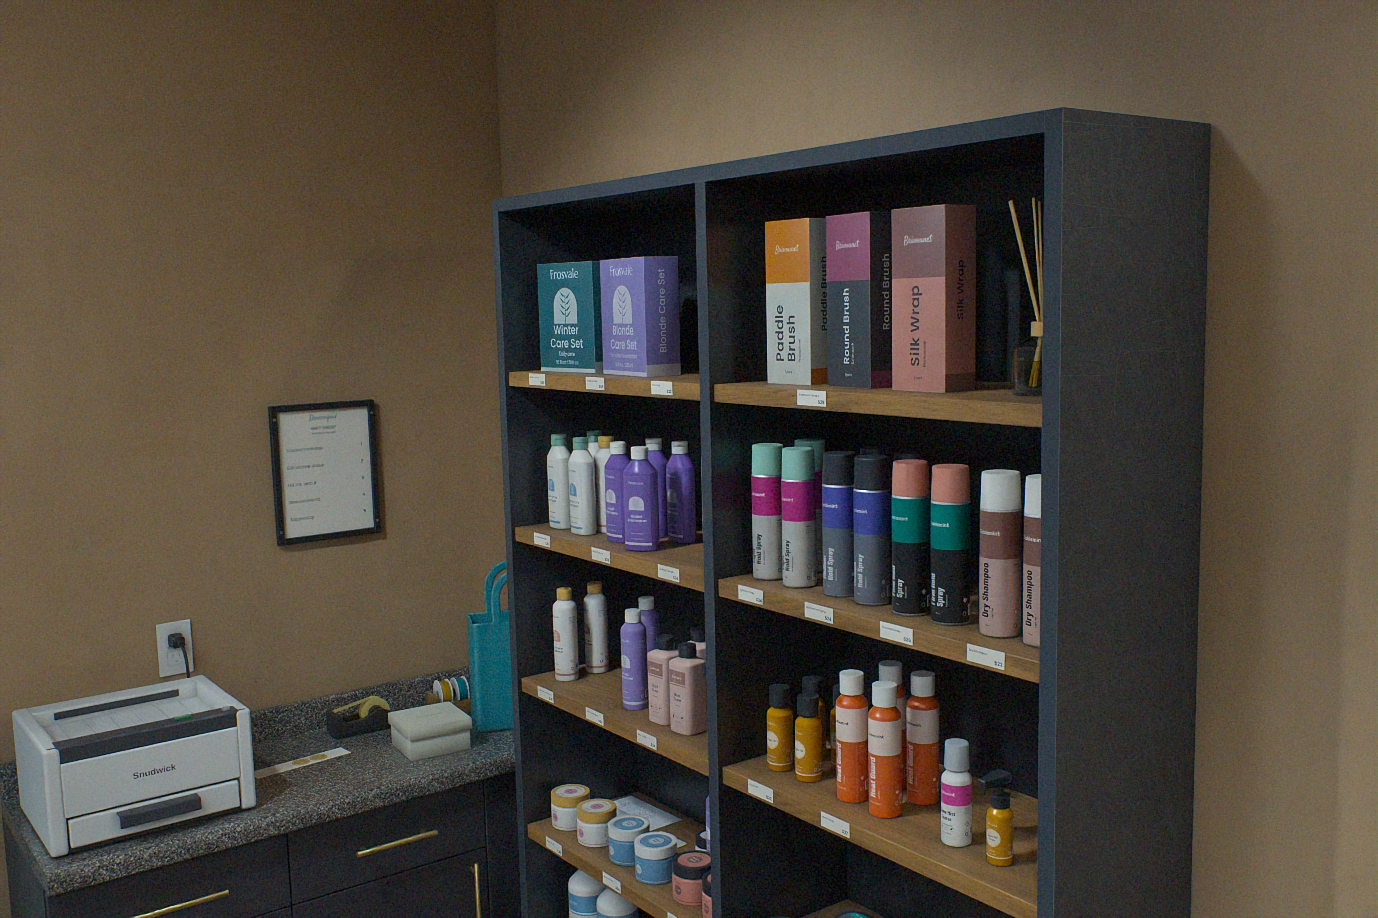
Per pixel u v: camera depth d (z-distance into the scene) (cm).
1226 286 162.4
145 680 268.4
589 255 263.4
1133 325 155.6
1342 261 150.6
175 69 261.7
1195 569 168.4
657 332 226.2
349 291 287.8
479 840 270.2
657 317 225.9
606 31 267.0
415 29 291.9
